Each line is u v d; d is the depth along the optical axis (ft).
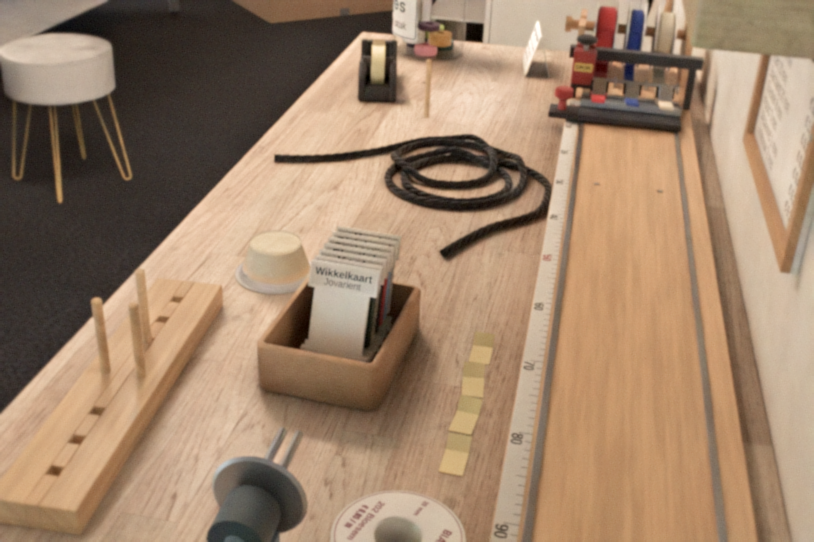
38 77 9.812
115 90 13.736
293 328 2.771
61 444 2.281
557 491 2.225
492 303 3.078
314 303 2.683
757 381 2.750
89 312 8.501
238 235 3.425
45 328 8.247
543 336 2.805
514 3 9.884
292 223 3.525
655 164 4.007
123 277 9.066
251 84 14.187
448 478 2.339
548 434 2.408
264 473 1.723
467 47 5.647
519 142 4.330
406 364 2.759
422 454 2.414
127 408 2.413
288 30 16.860
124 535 2.130
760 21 1.037
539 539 2.087
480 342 2.856
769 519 2.252
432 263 3.297
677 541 2.096
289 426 2.491
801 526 2.140
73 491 2.142
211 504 2.228
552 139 4.379
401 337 2.687
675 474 2.292
